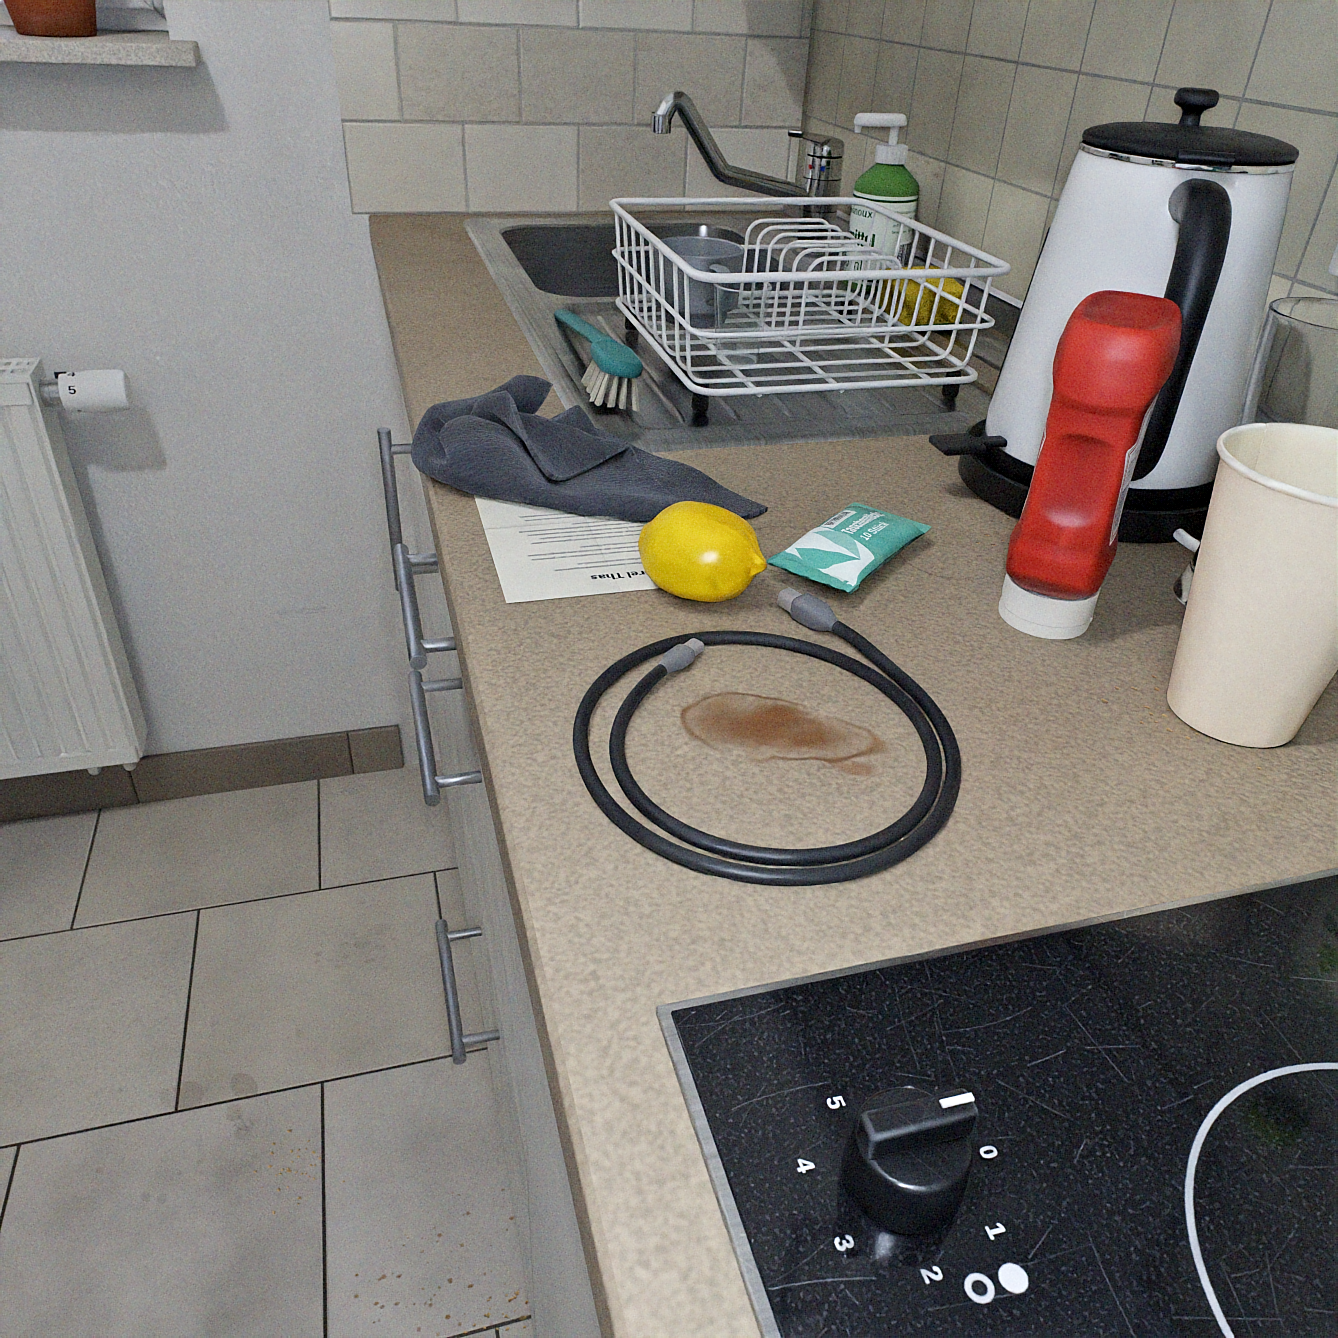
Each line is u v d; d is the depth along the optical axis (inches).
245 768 69.83
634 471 27.53
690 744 18.47
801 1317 10.49
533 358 35.92
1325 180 27.42
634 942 14.67
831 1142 12.08
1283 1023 13.78
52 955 58.51
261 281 54.53
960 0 42.00
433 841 67.41
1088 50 35.33
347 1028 55.44
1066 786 17.98
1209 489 26.31
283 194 52.66
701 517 21.45
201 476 59.08
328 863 65.36
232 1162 49.06
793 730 18.95
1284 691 18.22
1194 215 20.90
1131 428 18.83
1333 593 16.91
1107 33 34.38
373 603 66.25
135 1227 46.38
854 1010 13.64
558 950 14.49
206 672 65.68
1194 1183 11.87
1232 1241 11.33
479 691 19.52
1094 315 18.88
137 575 61.14
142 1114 50.85
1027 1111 12.53
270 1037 54.77
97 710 61.00
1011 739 19.03
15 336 52.82
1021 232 39.95
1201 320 21.39
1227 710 18.82
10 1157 48.77
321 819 68.63
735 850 15.97
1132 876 16.23
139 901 62.08
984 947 14.63
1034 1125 12.38
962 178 43.30
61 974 57.47
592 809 16.93
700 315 36.23
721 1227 11.40
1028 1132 12.30
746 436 30.38
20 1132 49.80
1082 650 21.71
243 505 60.62
